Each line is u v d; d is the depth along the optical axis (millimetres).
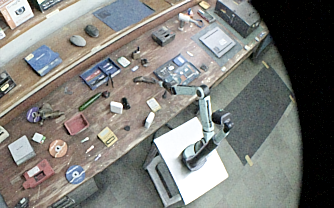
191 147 1174
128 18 1123
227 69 1301
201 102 957
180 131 1386
